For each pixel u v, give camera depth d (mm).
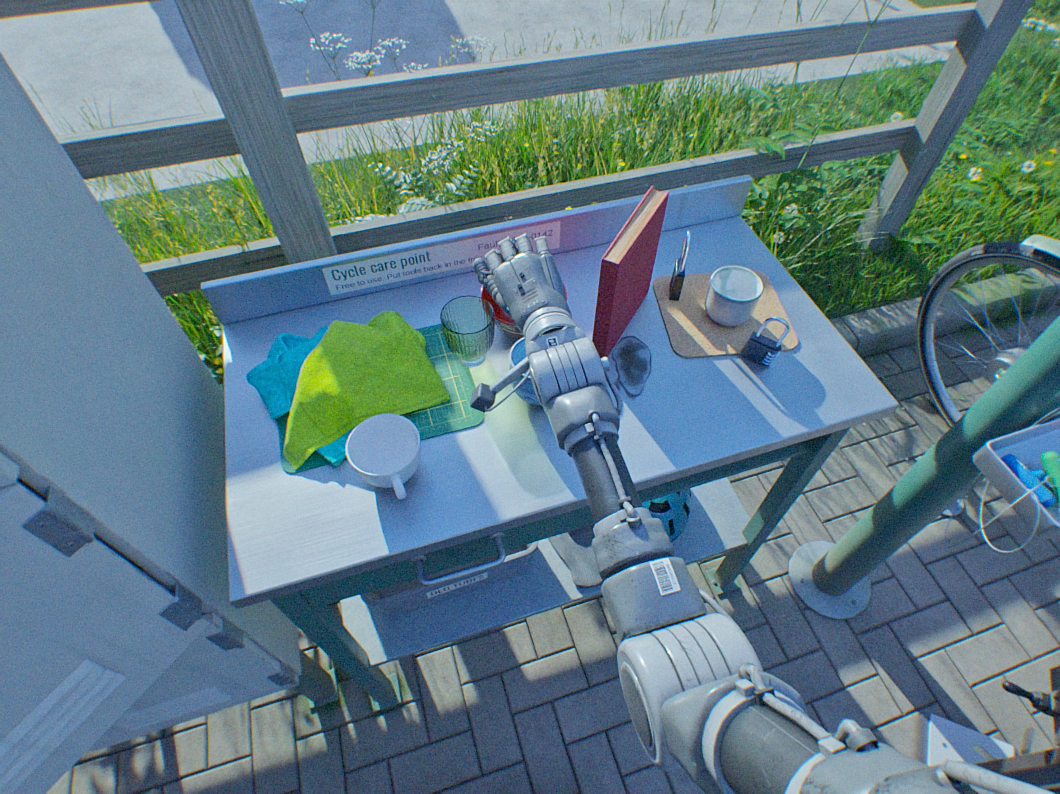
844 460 1872
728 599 1612
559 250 1138
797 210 2189
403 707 1451
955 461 1092
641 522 529
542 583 1349
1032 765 1083
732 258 1138
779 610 1594
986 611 1592
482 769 1377
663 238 1172
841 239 2163
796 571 1651
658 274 1110
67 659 671
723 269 1007
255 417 915
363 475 785
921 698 1466
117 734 1092
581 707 1453
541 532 952
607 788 1353
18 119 675
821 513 1763
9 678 617
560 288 717
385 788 1351
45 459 576
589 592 1337
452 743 1406
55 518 575
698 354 989
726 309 982
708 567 1665
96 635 692
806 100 2944
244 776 1362
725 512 1454
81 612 659
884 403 936
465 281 1096
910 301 2155
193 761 1378
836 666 1510
